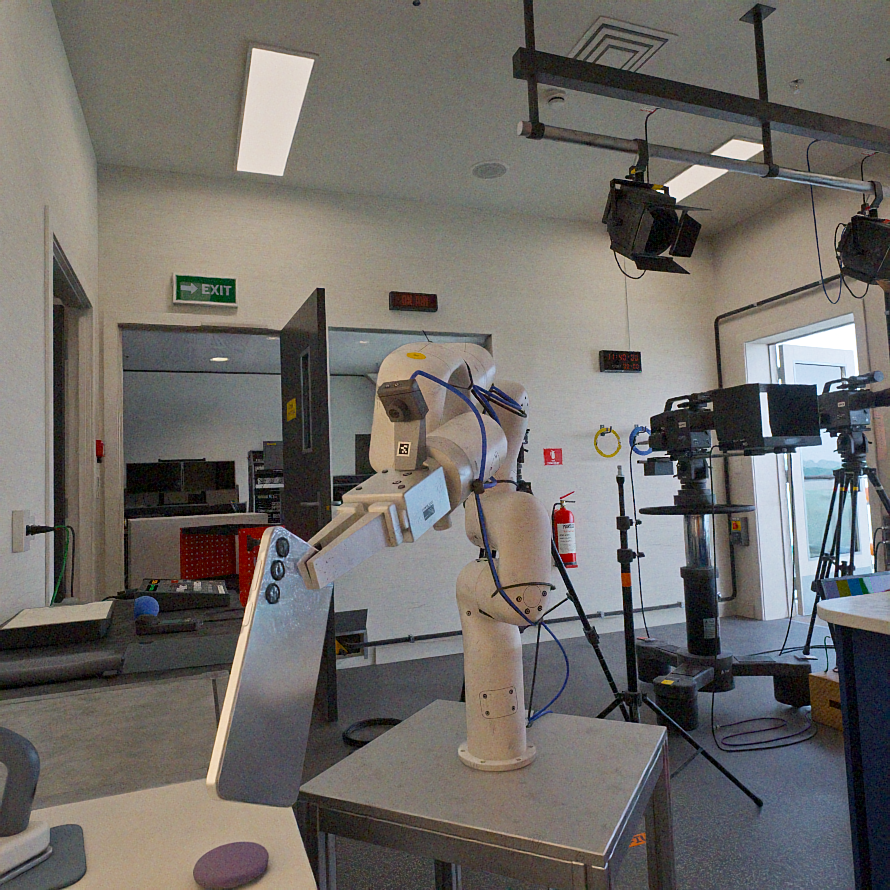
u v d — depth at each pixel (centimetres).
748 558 506.0
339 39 285.0
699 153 259.8
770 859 186.4
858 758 154.8
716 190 451.1
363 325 427.1
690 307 524.7
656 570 494.2
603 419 487.8
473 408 64.9
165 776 78.2
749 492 502.1
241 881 54.7
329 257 423.8
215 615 188.6
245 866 55.7
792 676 300.7
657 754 108.2
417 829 89.1
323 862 96.8
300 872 57.0
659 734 113.5
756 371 507.1
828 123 285.9
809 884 174.3
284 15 269.4
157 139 358.0
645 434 500.1
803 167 422.5
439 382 64.6
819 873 178.9
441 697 342.9
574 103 340.5
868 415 349.8
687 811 215.1
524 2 238.5
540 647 439.1
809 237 451.9
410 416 60.3
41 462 228.2
